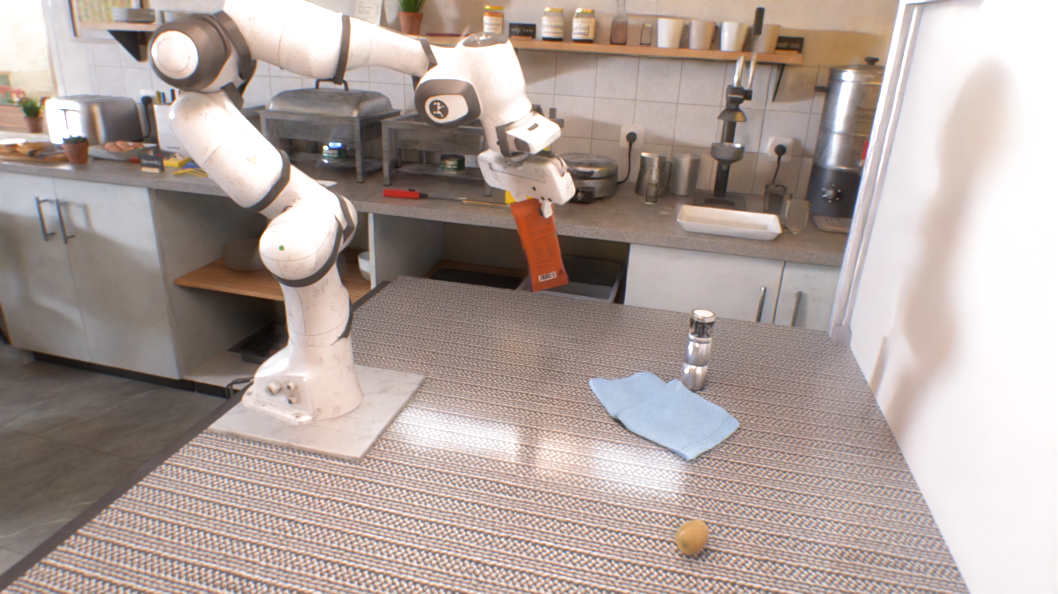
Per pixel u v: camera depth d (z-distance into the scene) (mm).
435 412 1257
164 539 914
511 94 1020
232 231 2710
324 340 1160
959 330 1029
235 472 1060
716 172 2199
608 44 2297
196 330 2576
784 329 1701
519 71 1023
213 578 854
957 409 1000
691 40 2148
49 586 825
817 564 928
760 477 1112
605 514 1009
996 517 847
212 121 1040
